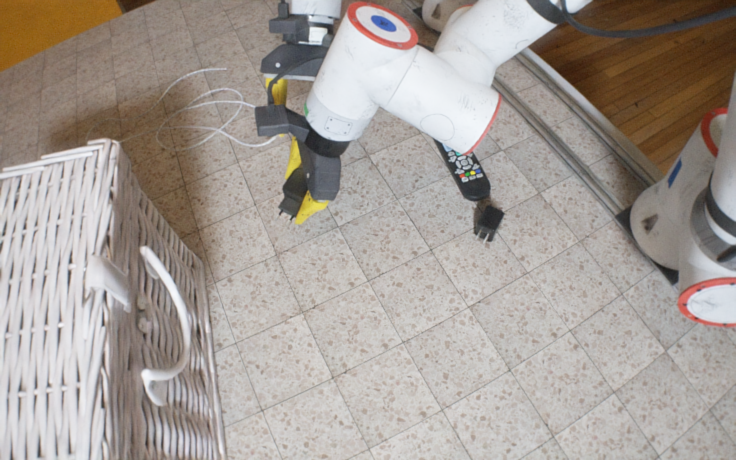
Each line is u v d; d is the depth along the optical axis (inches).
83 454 10.72
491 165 30.50
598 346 22.79
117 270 14.63
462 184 28.71
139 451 13.09
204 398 20.60
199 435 18.41
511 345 23.32
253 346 24.11
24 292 14.12
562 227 27.35
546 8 16.67
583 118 31.84
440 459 20.15
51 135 35.39
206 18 43.74
